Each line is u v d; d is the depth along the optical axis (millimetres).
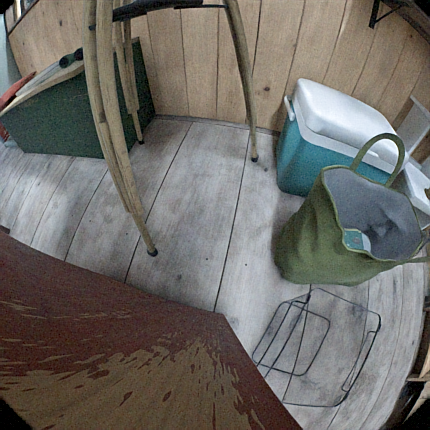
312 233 322
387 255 363
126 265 499
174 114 840
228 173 664
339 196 396
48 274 136
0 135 752
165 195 617
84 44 117
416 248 223
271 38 416
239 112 757
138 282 476
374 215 423
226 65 562
